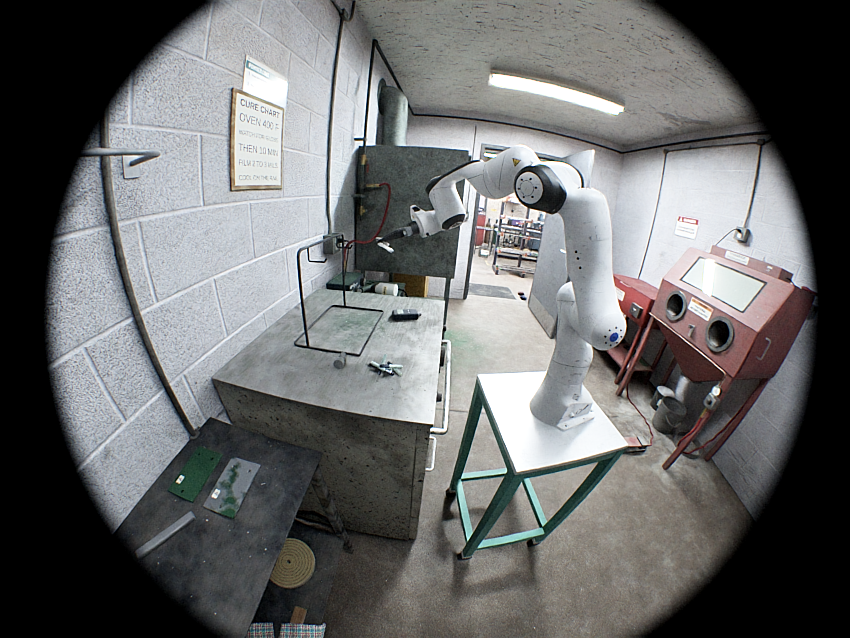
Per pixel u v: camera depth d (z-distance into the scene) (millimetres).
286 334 876
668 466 1257
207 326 615
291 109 783
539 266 3437
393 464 684
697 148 1510
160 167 370
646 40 759
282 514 426
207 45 342
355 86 1254
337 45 900
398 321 1047
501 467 1418
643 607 580
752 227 1102
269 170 765
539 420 705
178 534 305
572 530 1020
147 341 402
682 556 736
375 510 842
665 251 2143
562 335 651
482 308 3615
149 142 320
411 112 2659
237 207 667
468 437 994
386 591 764
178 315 506
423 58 1559
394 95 1684
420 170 1560
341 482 766
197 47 319
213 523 358
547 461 574
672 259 2039
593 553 886
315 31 714
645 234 2465
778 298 723
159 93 292
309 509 925
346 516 905
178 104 350
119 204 297
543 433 661
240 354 732
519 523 1086
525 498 1221
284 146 819
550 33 1004
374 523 907
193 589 228
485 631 619
